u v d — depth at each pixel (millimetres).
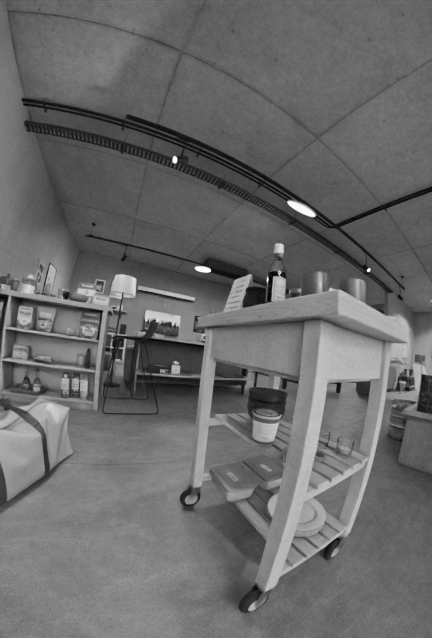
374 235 2982
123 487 823
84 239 4351
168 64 969
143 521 642
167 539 577
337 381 480
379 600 296
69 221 3494
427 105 831
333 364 419
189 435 1604
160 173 2353
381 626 213
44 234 2675
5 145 1068
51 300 1499
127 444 1260
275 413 644
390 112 1050
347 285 431
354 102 1089
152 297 6066
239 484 682
